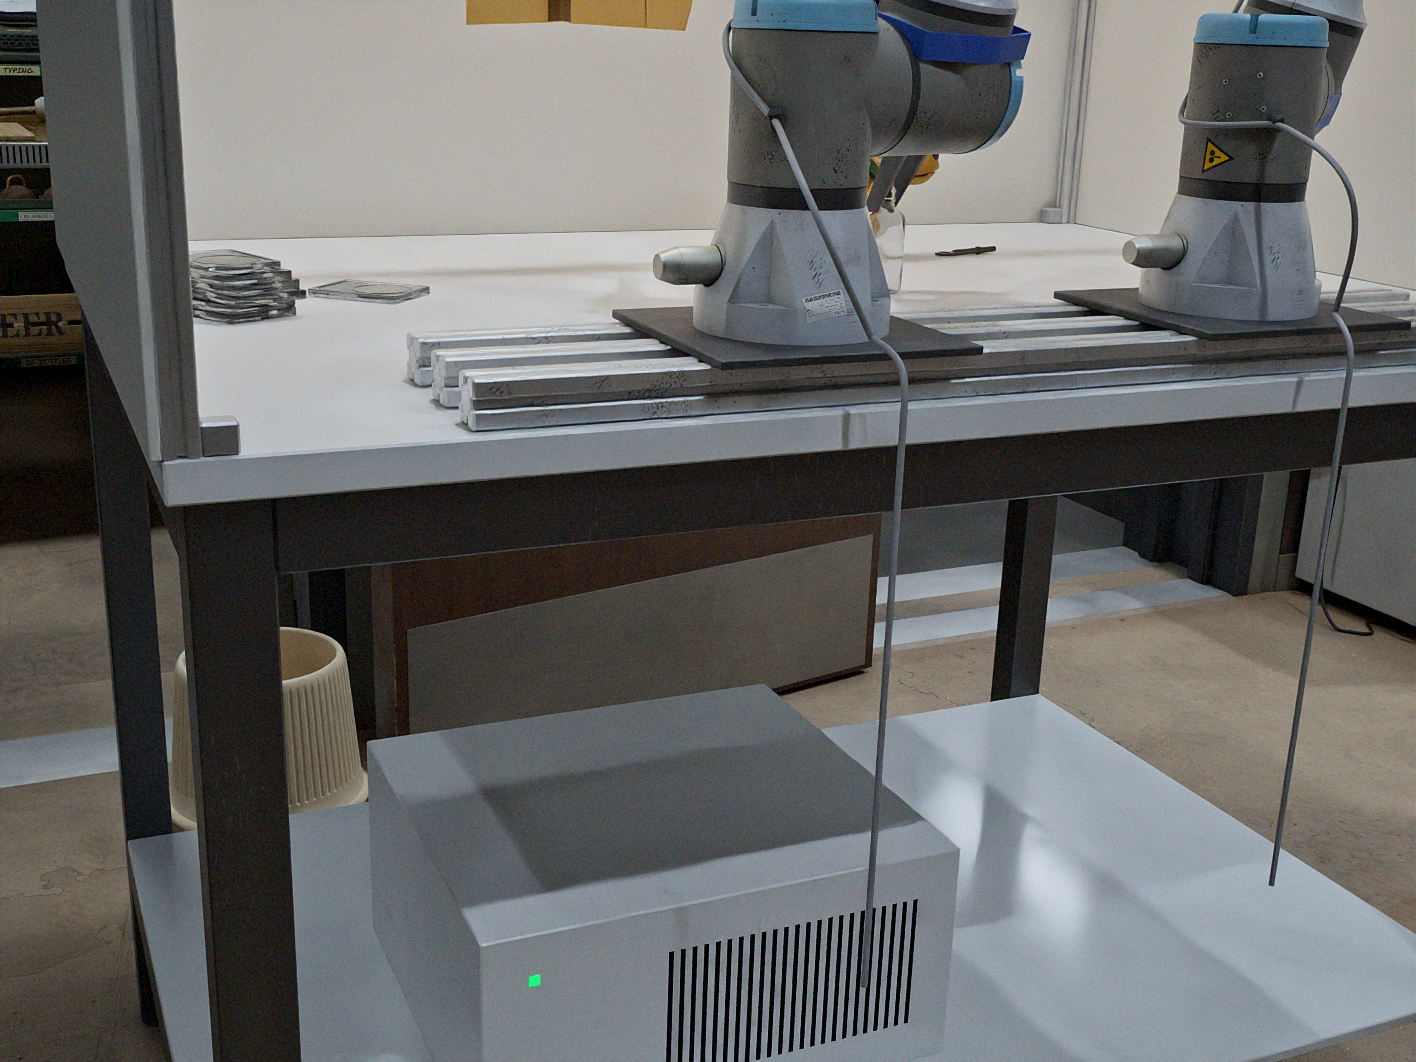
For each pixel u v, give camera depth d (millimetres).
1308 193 1669
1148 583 3366
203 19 1570
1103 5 1939
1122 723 2673
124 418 1180
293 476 858
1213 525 3314
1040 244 1812
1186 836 1799
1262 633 3102
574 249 1650
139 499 1620
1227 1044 1428
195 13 1566
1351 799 2429
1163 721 2686
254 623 883
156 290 804
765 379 971
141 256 796
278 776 914
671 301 1359
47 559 3293
